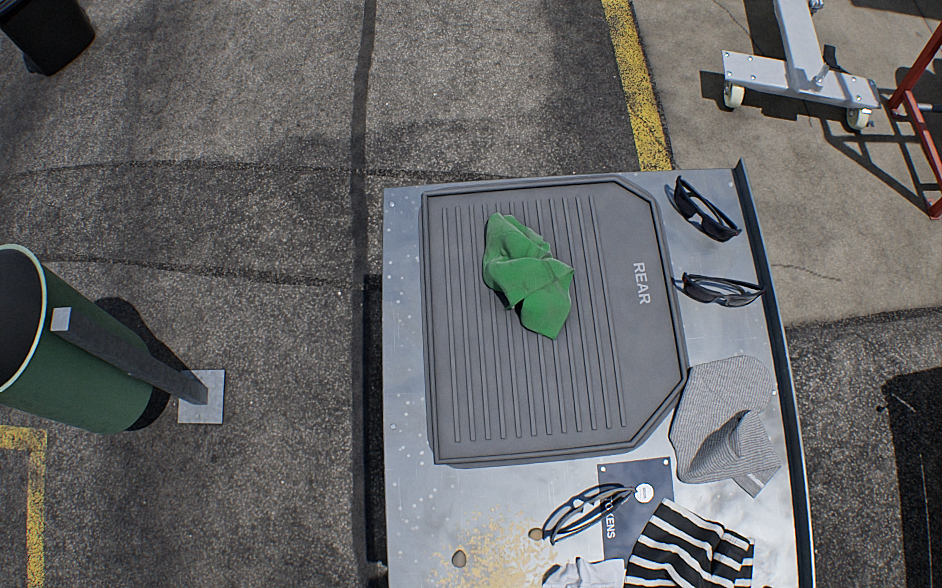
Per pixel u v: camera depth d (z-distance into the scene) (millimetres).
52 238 1985
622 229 1026
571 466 890
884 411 1590
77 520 1589
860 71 2079
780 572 798
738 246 1008
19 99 2301
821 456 1561
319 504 1604
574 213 1042
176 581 1519
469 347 964
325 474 1636
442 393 939
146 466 1656
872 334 1686
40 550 1546
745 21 2185
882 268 1764
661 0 2236
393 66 2163
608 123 2019
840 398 1621
